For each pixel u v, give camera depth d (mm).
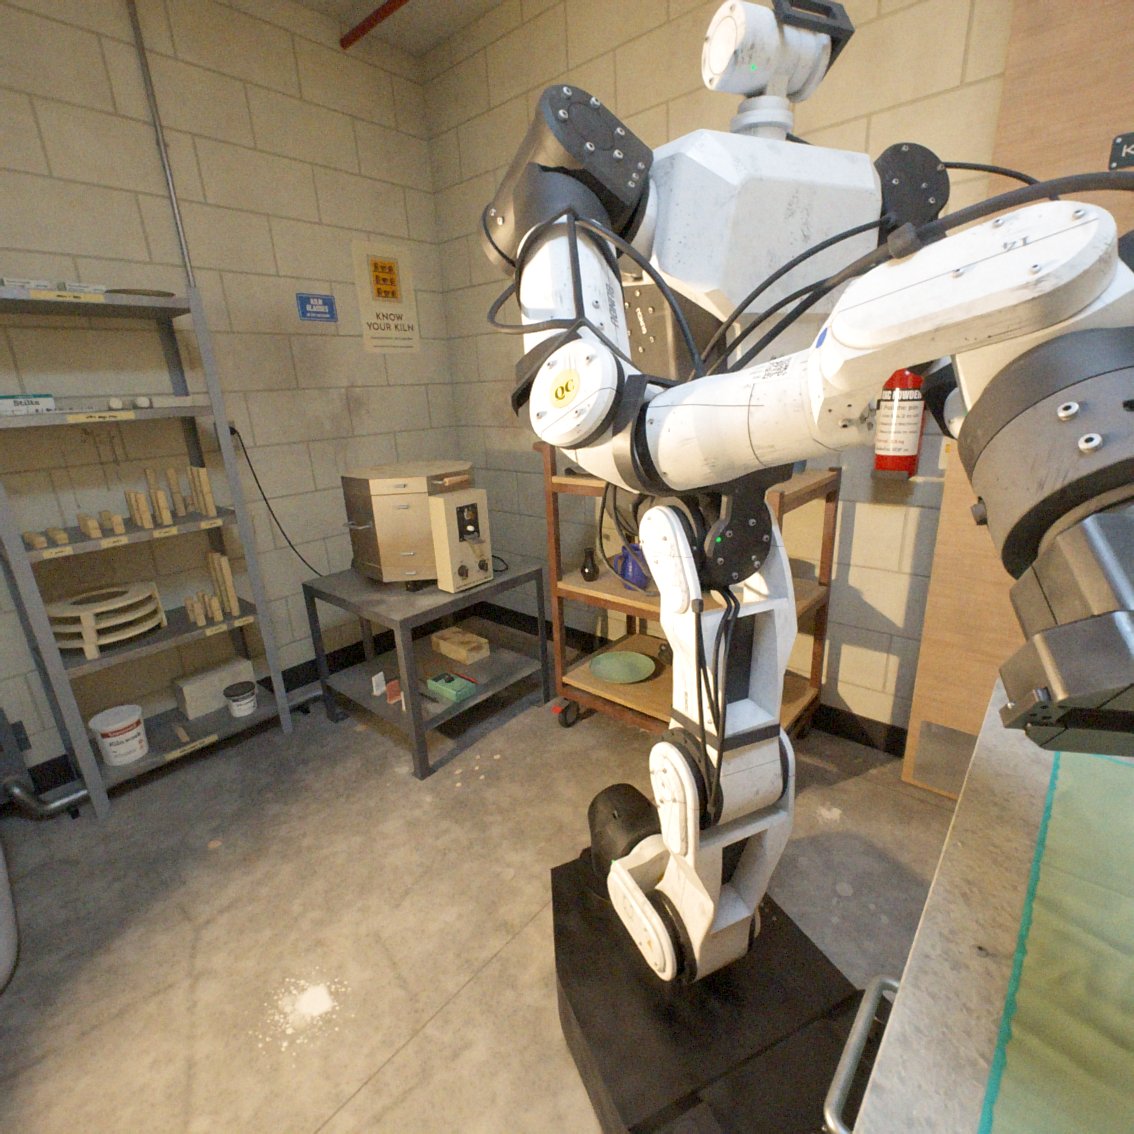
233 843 1618
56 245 1689
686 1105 819
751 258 554
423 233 2563
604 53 1903
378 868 1510
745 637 803
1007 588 1432
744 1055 905
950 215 280
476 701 1979
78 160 1695
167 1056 1101
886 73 1445
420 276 2586
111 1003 1203
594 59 1930
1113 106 1121
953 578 1502
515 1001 1169
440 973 1232
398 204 2454
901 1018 298
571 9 1935
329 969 1252
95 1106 1028
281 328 2185
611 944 1093
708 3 1666
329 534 2460
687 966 915
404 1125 980
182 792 1839
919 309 269
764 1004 976
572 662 2571
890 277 293
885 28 1424
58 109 1648
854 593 1818
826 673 1944
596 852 1190
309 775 1892
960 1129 254
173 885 1488
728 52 552
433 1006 1167
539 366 437
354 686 2119
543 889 1424
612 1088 871
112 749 1768
